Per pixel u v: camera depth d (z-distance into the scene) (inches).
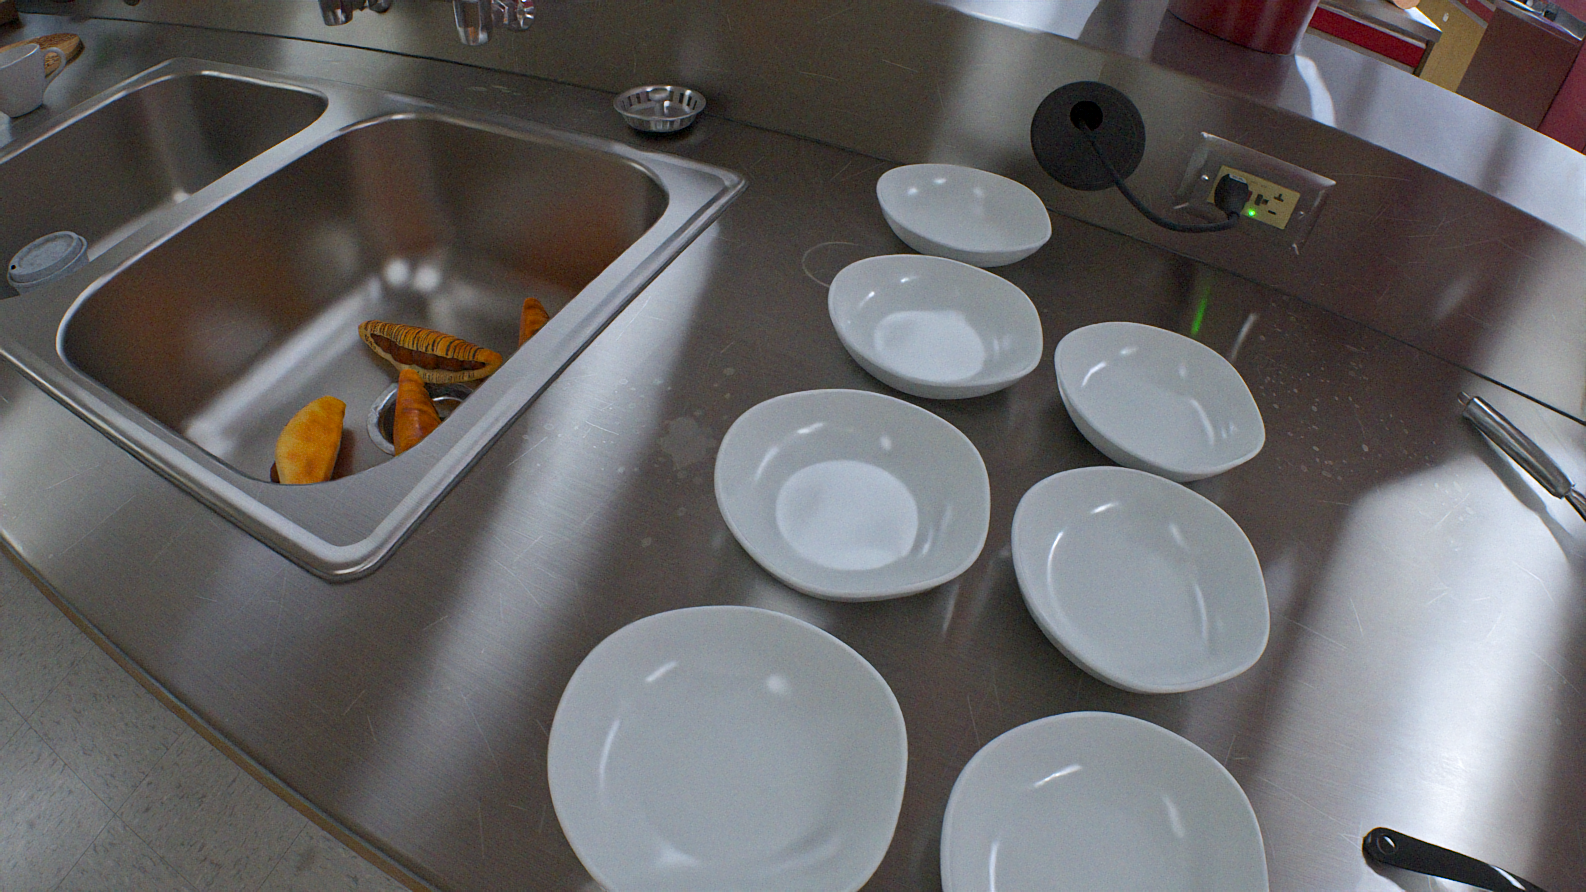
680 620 12.87
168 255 21.93
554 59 29.78
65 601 13.30
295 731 11.95
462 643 13.51
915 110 25.70
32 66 27.60
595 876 9.85
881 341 19.61
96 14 38.99
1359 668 14.38
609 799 11.40
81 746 42.57
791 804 11.75
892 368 17.42
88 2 38.54
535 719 12.70
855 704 12.49
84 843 38.36
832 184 25.75
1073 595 14.84
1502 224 19.28
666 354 19.21
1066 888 11.02
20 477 14.72
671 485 16.43
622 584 14.69
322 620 13.46
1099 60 22.12
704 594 14.70
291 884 39.63
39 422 15.92
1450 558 16.65
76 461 15.25
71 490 14.68
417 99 28.60
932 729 13.18
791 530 15.41
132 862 38.36
